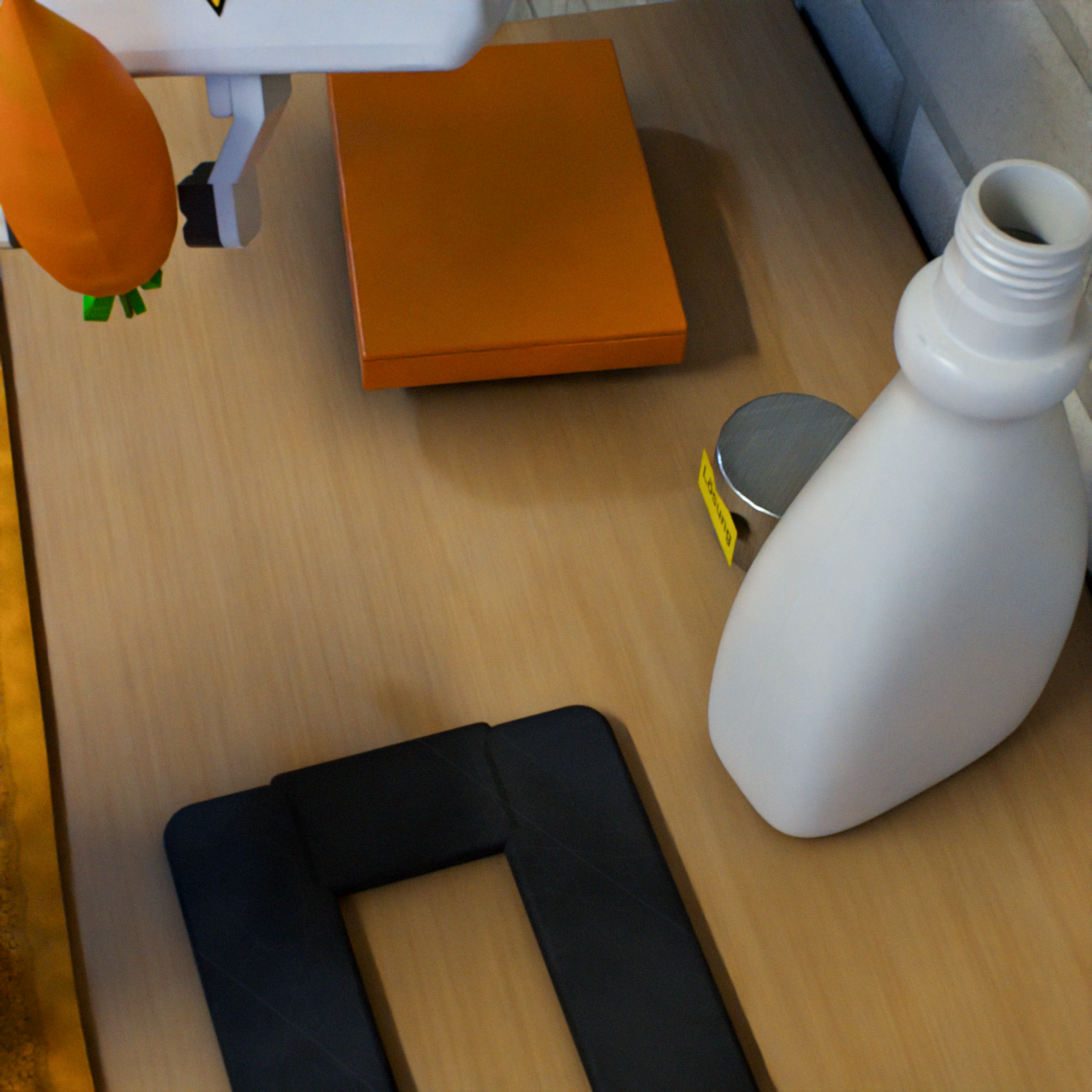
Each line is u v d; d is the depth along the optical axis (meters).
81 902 0.514
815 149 0.685
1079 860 0.533
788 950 0.515
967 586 0.458
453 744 0.538
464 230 0.613
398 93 0.648
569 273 0.605
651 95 0.697
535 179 0.627
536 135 0.639
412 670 0.559
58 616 0.564
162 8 0.463
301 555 0.580
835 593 0.458
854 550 0.451
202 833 0.520
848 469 0.450
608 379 0.622
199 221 0.498
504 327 0.591
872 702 0.475
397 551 0.582
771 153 0.683
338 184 0.639
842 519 0.452
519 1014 0.502
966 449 0.431
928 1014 0.506
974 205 0.394
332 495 0.592
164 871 0.521
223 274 0.640
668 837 0.533
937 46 0.630
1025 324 0.402
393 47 0.457
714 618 0.573
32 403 0.608
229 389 0.613
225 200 0.494
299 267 0.643
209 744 0.543
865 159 0.683
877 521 0.445
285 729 0.547
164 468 0.595
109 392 0.611
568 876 0.517
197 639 0.562
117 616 0.565
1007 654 0.494
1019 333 0.404
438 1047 0.496
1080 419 0.587
